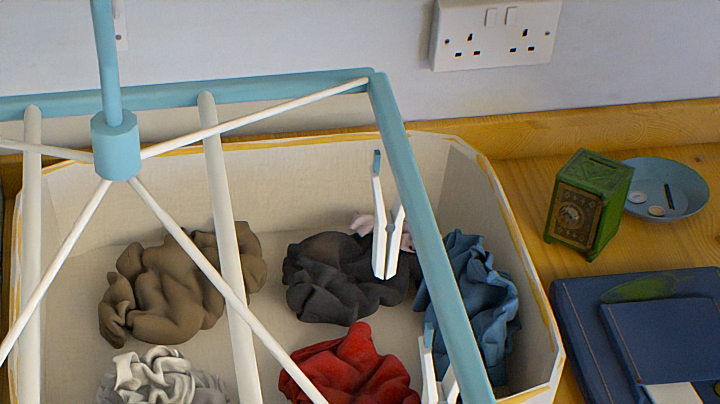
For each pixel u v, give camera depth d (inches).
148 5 57.09
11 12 56.86
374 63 60.17
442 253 19.07
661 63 61.32
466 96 61.91
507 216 52.81
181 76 59.93
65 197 57.66
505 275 51.17
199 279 56.19
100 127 15.43
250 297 57.35
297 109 61.77
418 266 55.31
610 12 59.05
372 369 52.57
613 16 59.22
